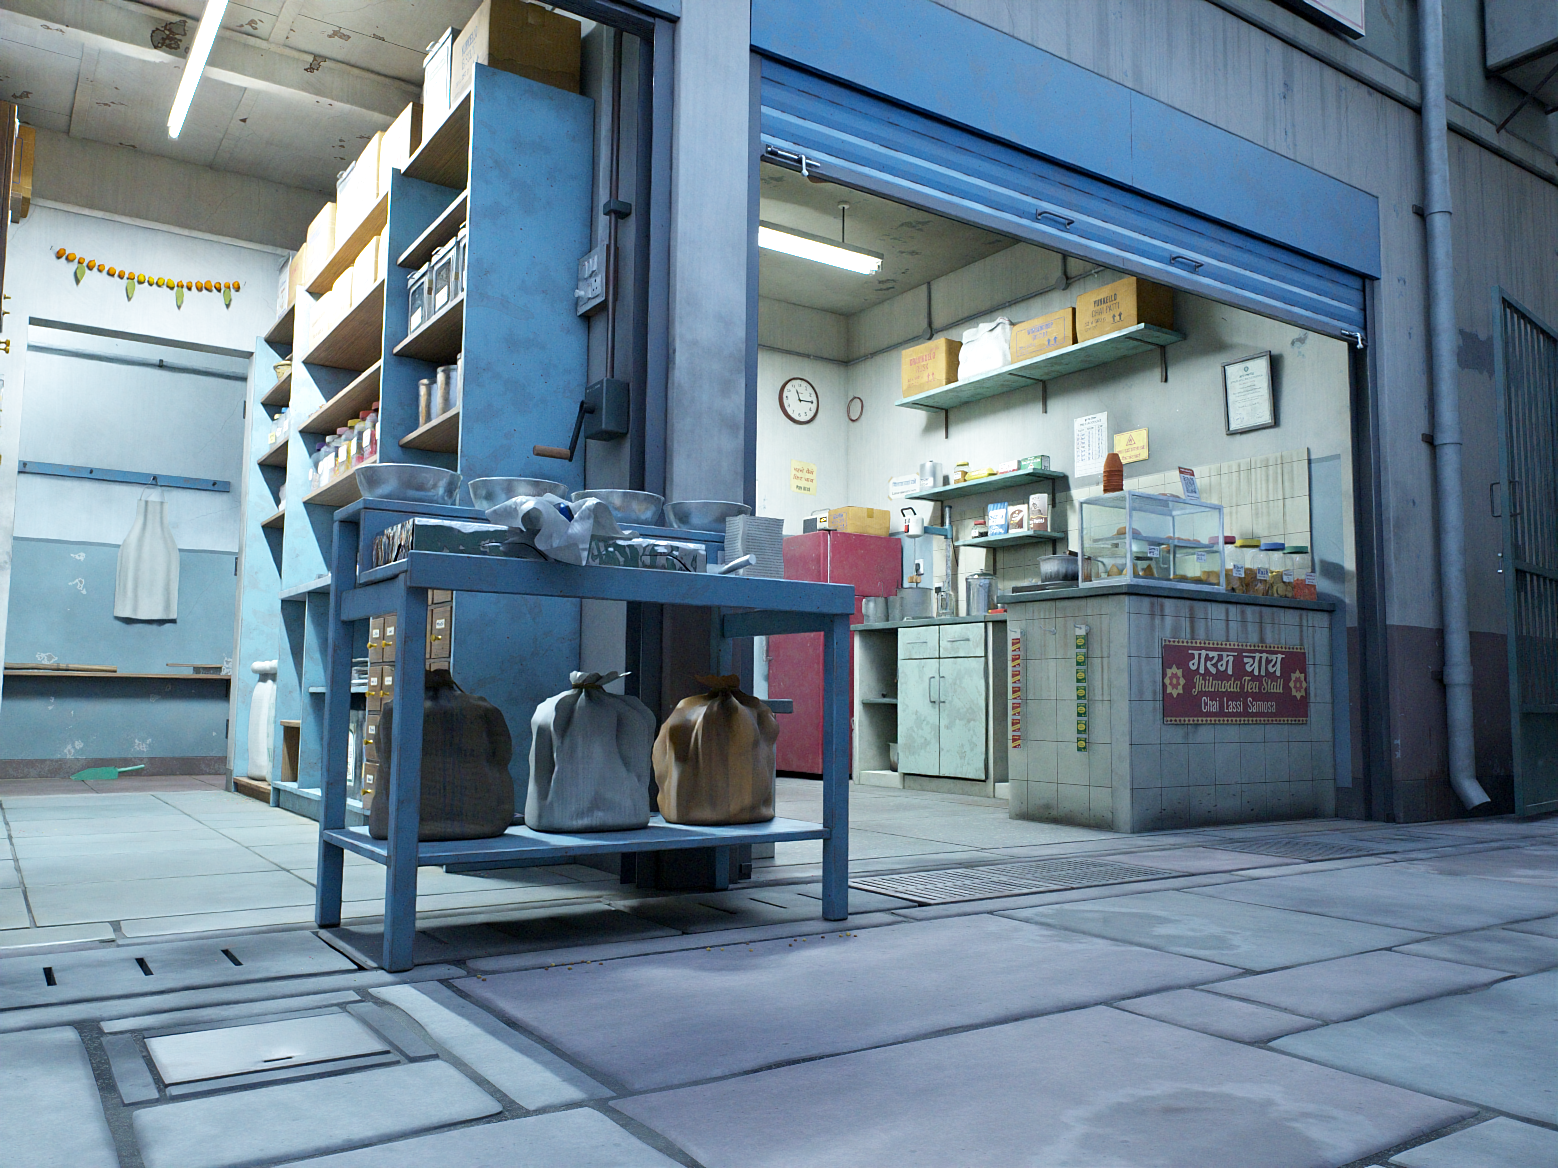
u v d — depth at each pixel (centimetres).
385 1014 165.3
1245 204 424.9
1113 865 325.3
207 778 634.2
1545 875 314.9
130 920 231.4
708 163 298.0
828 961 201.9
